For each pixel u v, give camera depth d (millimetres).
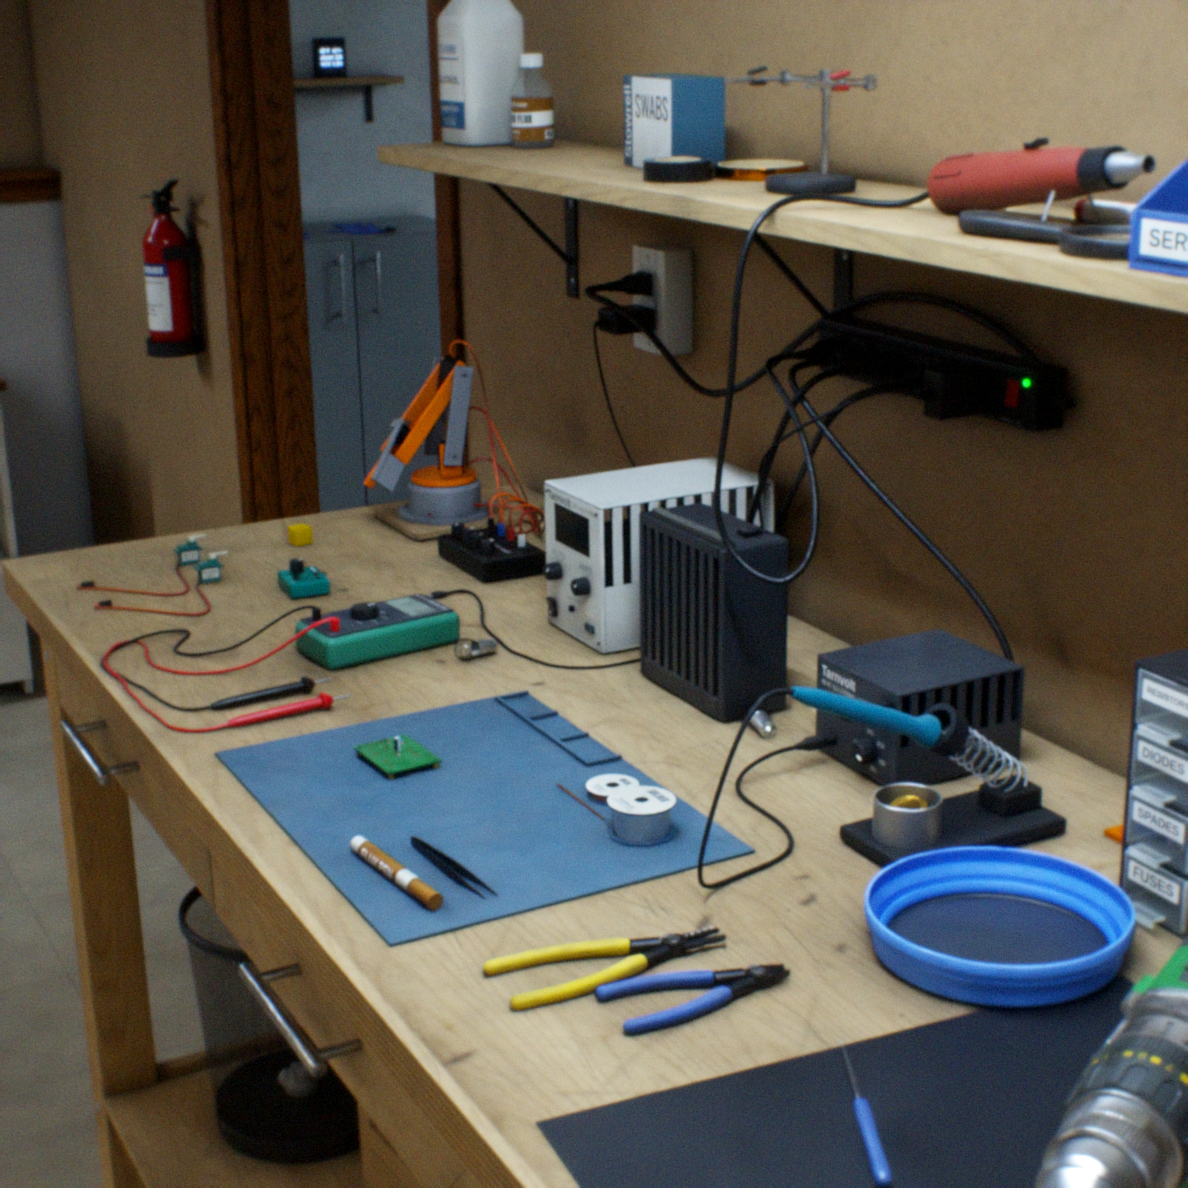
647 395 2204
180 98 3658
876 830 1429
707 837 1340
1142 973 1260
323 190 5003
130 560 2221
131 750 1760
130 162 4054
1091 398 1546
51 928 3266
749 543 1668
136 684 1814
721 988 1231
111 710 1810
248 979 1462
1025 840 1446
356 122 4996
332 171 5001
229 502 3792
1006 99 1579
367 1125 2112
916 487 1775
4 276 4674
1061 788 1551
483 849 1454
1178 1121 725
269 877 1420
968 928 1313
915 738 1414
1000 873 1369
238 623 1993
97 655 1904
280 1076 2348
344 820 1509
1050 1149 724
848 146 1784
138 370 4270
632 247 2180
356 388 4732
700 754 1633
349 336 4687
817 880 1400
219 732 1700
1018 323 1611
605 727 1697
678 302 2071
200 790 1577
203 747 1667
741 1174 1053
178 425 4041
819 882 1397
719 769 1602
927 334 1724
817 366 1888
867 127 1753
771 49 1870
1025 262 1278
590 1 2176
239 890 1610
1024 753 1623
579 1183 1048
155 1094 2370
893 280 1756
